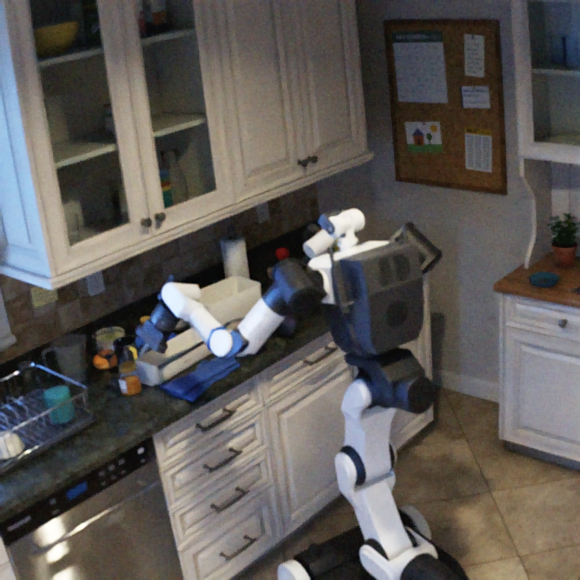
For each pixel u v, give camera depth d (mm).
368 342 2454
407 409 2455
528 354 3530
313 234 3008
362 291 2400
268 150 3262
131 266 3291
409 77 3968
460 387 4413
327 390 3340
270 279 3688
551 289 3389
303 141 3400
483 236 4017
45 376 3021
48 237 2591
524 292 3412
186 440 2812
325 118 3478
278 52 3219
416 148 4088
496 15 3552
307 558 3003
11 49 2363
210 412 2876
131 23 2673
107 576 2631
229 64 3027
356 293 2432
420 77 3926
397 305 2569
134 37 2693
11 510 2277
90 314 3181
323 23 3366
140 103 2768
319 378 3291
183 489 2838
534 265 3650
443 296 4305
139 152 2804
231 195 3160
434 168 4060
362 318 2440
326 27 3384
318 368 3273
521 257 3912
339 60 3480
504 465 3757
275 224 3868
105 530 2596
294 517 3329
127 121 2744
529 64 3227
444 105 3895
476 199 3972
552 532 3262
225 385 2855
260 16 3098
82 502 2513
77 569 2531
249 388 3011
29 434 2627
